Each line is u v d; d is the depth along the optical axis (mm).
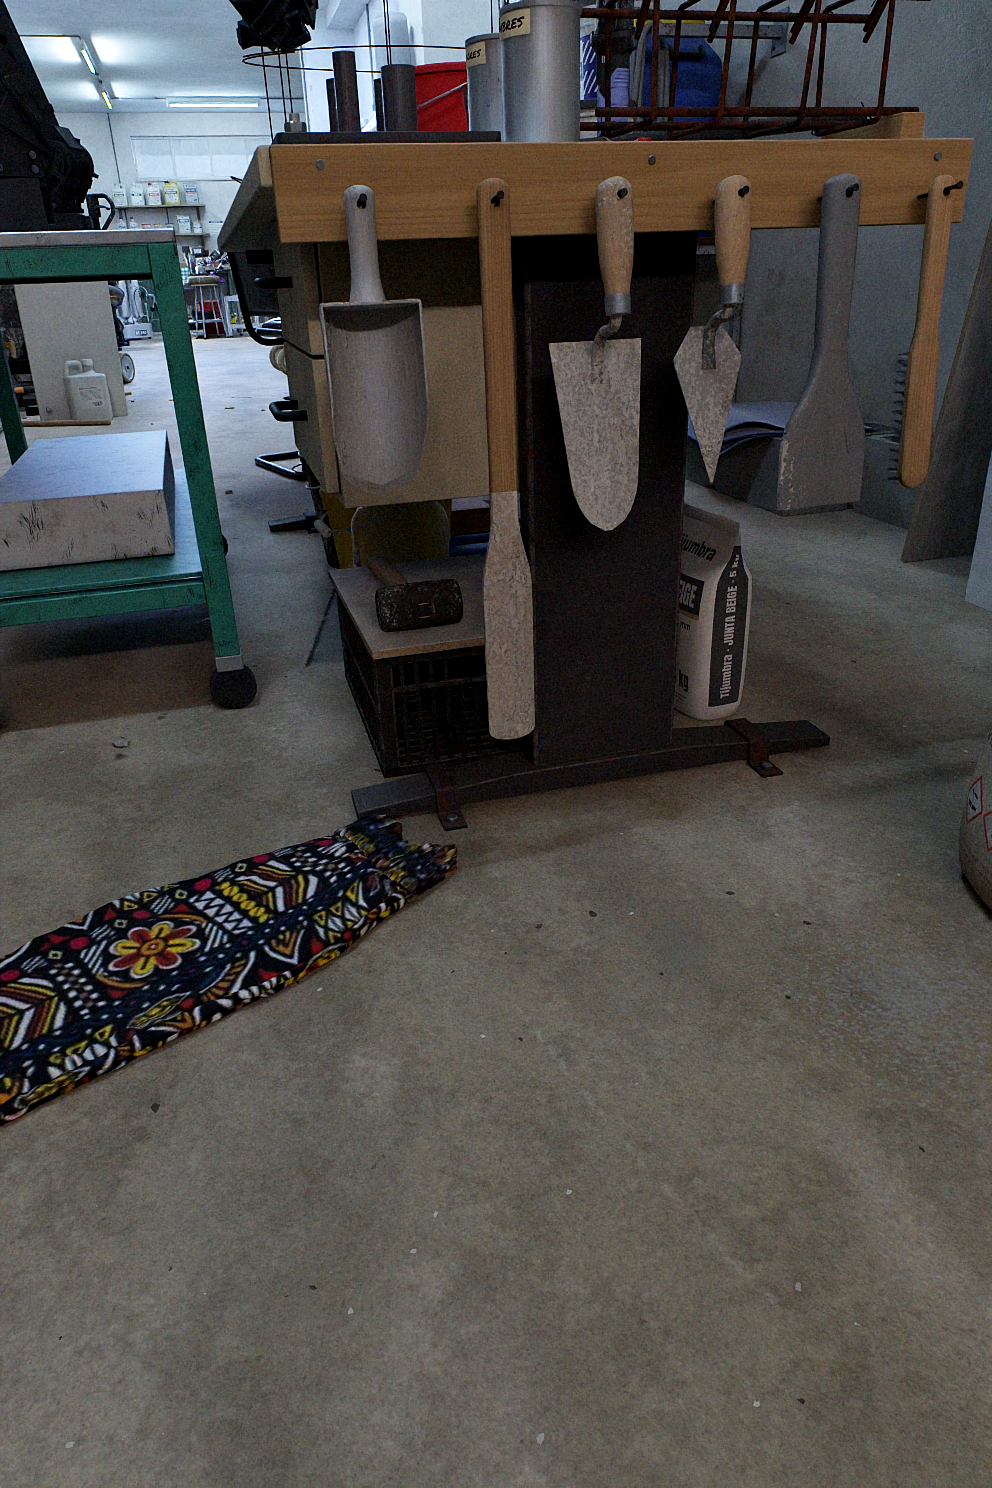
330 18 8998
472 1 5142
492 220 839
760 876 1061
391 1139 755
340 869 1059
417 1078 811
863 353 2782
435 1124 767
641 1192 703
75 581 1414
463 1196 706
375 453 918
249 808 1240
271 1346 611
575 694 1203
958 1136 738
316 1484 540
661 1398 575
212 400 5681
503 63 902
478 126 1018
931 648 1661
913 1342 599
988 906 986
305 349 1075
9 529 1454
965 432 1987
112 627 1925
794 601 1918
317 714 1502
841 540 2324
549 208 886
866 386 2791
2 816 1244
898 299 2611
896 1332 605
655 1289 636
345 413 890
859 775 1261
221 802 1257
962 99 2302
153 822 1216
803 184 936
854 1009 866
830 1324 611
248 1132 766
